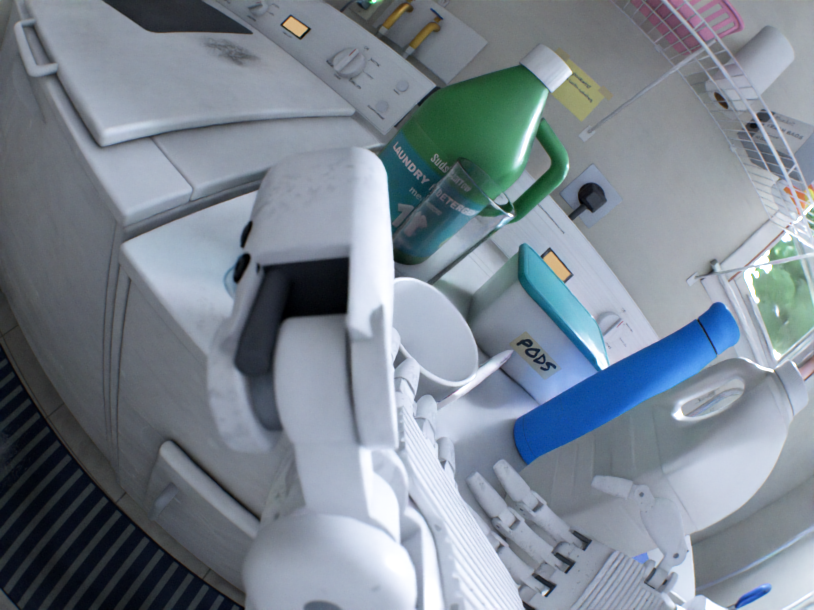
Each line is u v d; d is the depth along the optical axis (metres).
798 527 0.704
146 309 0.232
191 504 0.340
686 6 0.366
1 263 0.523
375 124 0.659
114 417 0.395
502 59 0.730
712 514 0.181
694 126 0.633
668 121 0.656
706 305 0.801
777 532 0.800
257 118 0.410
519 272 0.396
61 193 0.259
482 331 0.428
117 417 0.395
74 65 0.214
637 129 0.696
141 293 0.220
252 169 0.359
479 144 0.332
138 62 0.290
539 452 0.354
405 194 0.376
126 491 0.677
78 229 0.268
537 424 0.362
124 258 0.211
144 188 0.247
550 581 0.175
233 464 0.289
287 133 0.454
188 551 0.724
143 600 0.540
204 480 0.311
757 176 0.606
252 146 0.383
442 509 0.057
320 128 0.530
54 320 0.414
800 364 0.767
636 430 0.249
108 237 0.249
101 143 0.222
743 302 0.800
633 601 0.142
